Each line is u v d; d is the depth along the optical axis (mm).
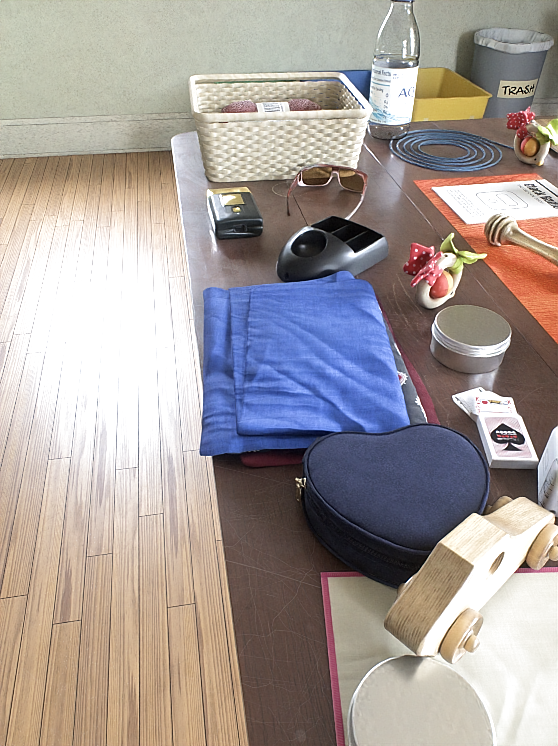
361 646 429
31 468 1559
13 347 1950
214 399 617
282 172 1079
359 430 552
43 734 1081
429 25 3203
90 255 2421
